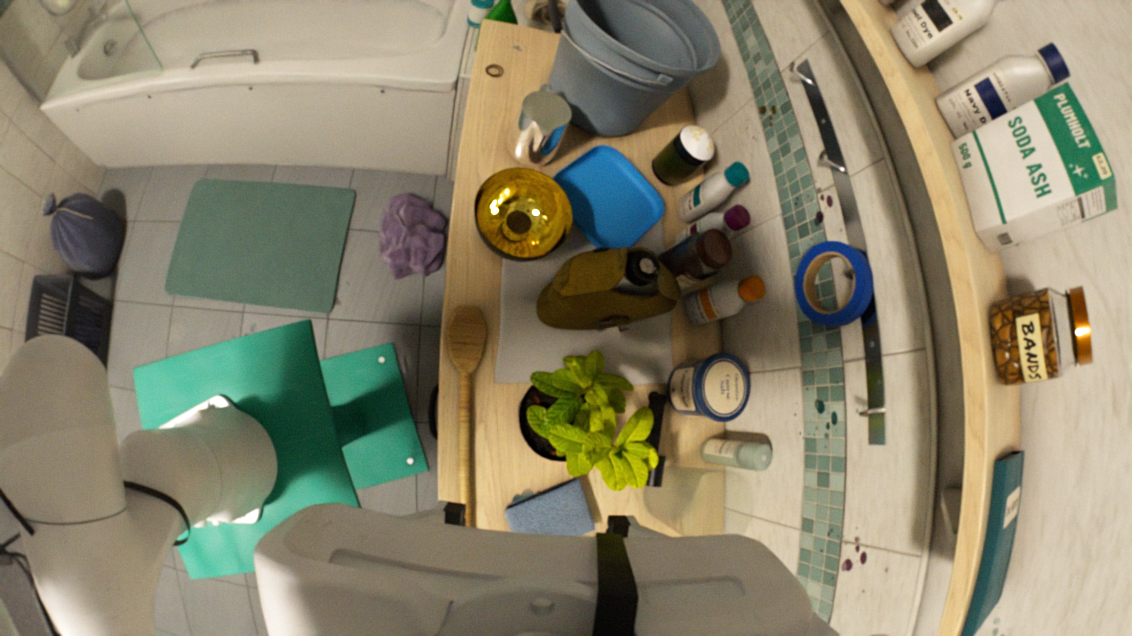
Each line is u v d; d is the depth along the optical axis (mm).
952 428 309
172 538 197
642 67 508
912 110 236
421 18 1223
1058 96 127
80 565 85
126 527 142
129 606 110
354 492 473
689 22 593
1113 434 116
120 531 133
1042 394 208
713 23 746
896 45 269
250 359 456
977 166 222
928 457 326
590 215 674
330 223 1265
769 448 547
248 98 843
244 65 740
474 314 565
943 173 218
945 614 159
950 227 215
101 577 97
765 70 609
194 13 870
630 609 88
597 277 462
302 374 480
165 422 384
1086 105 128
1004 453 192
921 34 237
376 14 1190
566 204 590
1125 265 116
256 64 753
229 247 1117
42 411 94
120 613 98
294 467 449
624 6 617
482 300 588
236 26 1029
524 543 141
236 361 447
